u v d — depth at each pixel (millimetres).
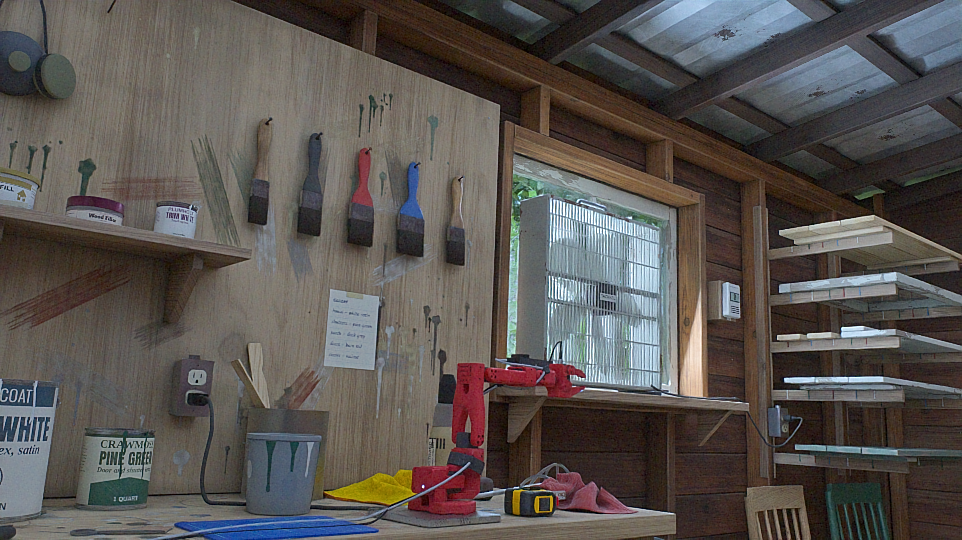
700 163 2902
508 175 2147
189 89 1570
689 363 2676
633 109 2559
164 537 959
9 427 1058
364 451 1732
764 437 2857
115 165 1459
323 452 1511
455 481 1294
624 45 2406
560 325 2043
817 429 3288
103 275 1421
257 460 1250
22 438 1071
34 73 1337
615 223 2307
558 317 2104
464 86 2202
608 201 2578
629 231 2395
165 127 1529
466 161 2036
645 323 2361
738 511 2832
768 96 2813
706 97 2590
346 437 1707
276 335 1629
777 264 3238
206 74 1598
